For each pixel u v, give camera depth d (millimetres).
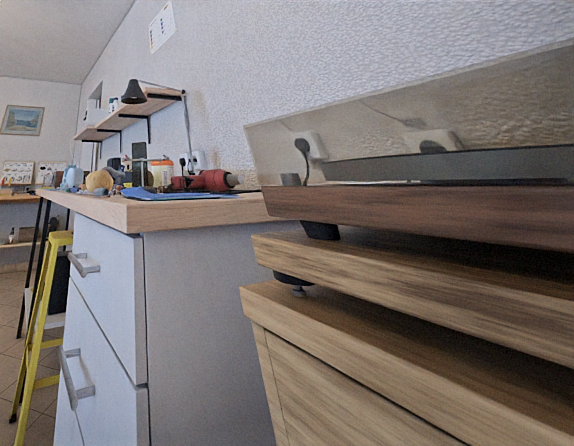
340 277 220
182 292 371
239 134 954
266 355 268
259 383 343
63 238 1320
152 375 313
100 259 496
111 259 447
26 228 3275
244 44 1028
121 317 370
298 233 310
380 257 209
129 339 337
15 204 3422
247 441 310
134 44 2347
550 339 133
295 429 229
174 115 1421
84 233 635
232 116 1007
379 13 621
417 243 252
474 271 174
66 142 4095
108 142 2465
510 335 144
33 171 3710
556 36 398
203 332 353
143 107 1527
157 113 1621
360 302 259
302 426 225
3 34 3157
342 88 663
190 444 293
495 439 139
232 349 354
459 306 161
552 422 129
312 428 218
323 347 217
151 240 394
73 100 4539
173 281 375
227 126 1021
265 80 895
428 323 219
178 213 414
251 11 1030
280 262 270
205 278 391
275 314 259
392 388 177
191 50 1397
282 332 249
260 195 568
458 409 151
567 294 138
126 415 308
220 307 376
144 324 337
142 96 1045
